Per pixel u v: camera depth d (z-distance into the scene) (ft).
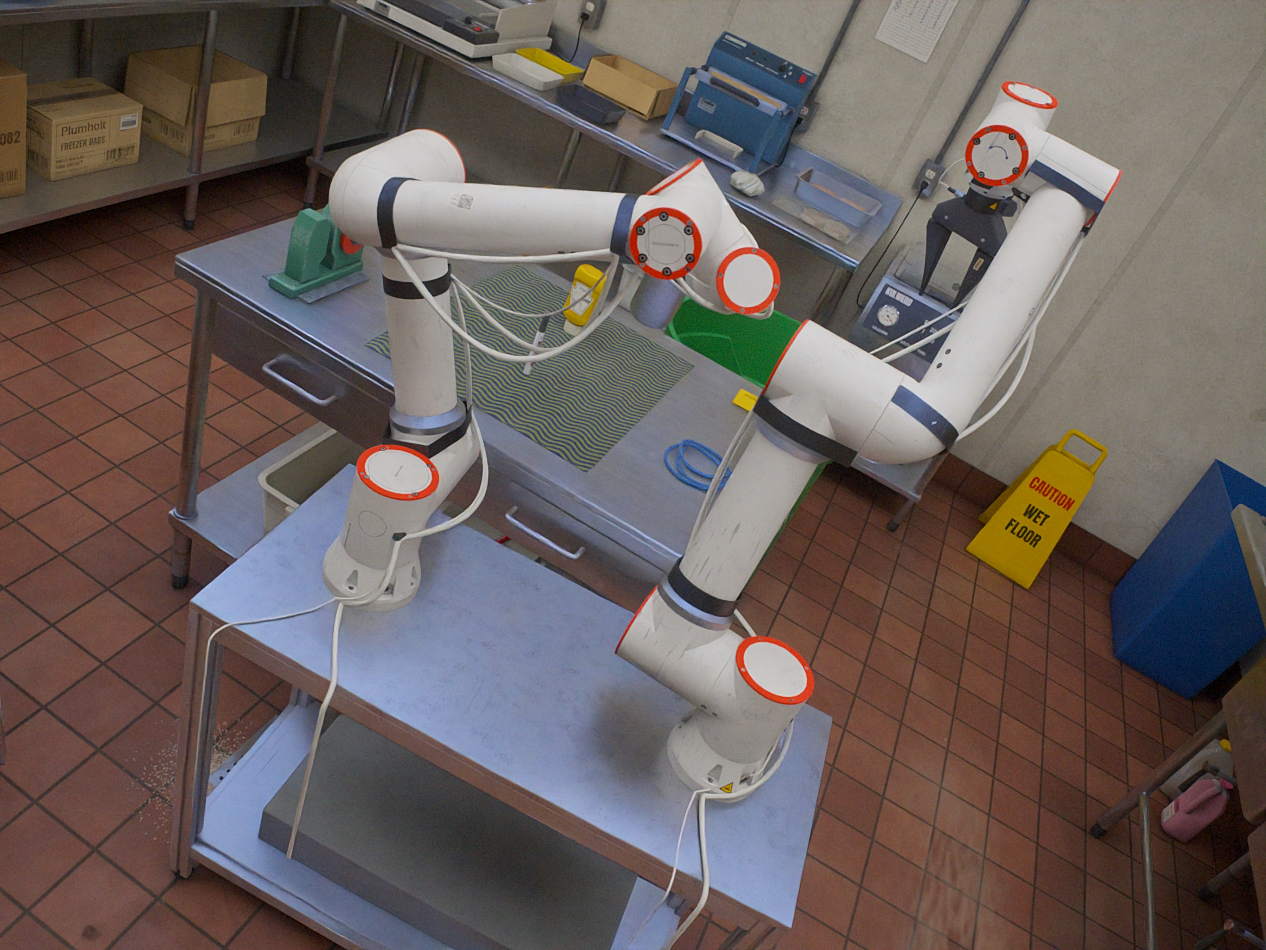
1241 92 9.826
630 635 4.182
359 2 11.122
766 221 10.321
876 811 8.082
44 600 6.719
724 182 10.657
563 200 3.345
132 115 10.224
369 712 4.119
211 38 10.042
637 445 5.716
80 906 5.231
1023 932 7.581
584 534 5.242
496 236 3.423
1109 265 11.182
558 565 5.419
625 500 5.237
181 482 6.617
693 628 4.089
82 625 6.684
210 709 4.650
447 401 4.498
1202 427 11.549
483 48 10.999
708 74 10.866
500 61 10.864
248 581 4.345
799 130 11.771
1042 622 11.440
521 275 6.939
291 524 4.727
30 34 10.237
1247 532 8.353
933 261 4.708
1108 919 8.009
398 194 3.477
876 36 11.079
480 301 6.407
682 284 3.608
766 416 3.831
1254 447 11.391
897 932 7.165
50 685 6.227
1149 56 10.047
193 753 4.767
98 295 9.765
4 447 7.686
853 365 3.686
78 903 5.239
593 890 5.653
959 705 9.616
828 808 7.920
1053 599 11.967
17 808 5.514
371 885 5.314
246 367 5.731
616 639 4.931
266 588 4.353
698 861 4.045
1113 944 7.801
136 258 10.551
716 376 6.801
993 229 4.360
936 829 8.158
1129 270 11.114
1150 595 11.257
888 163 11.698
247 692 6.785
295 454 6.960
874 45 11.149
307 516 4.811
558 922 5.410
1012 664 10.519
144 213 11.367
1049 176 3.735
